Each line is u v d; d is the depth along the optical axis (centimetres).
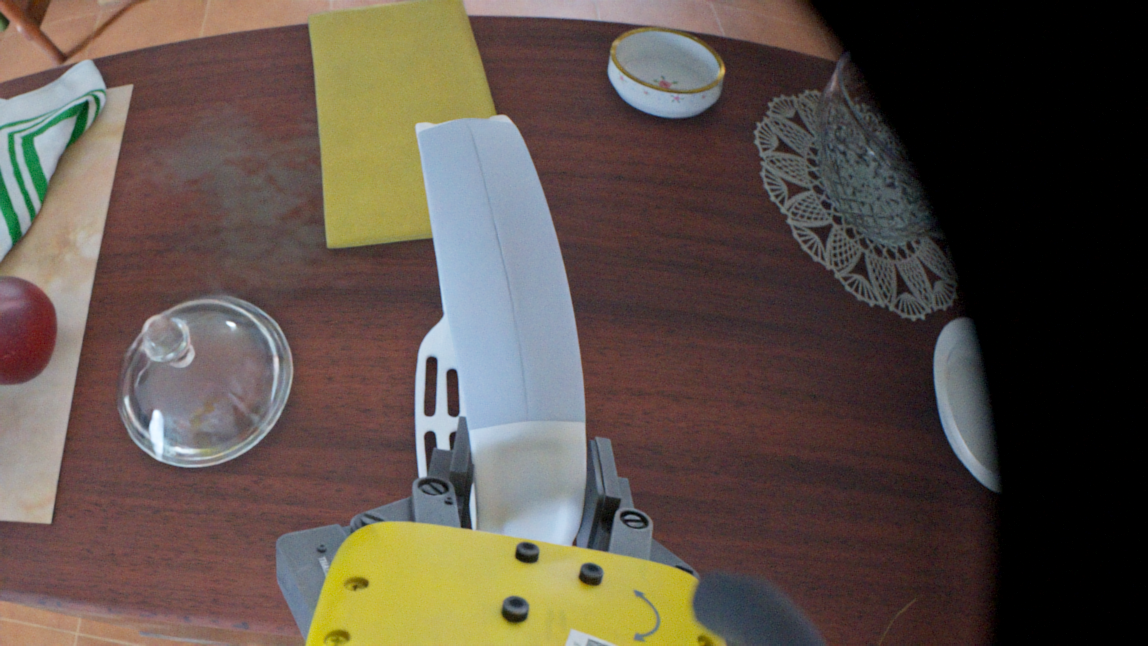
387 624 15.0
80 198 55.2
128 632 140.7
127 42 171.5
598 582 14.9
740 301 34.2
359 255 45.3
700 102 34.3
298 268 46.8
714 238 35.2
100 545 49.0
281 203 48.2
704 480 34.2
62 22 183.9
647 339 36.7
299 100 49.2
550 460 20.2
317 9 149.8
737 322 34.2
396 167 44.9
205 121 52.2
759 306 33.5
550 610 14.4
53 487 51.1
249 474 45.7
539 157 41.0
